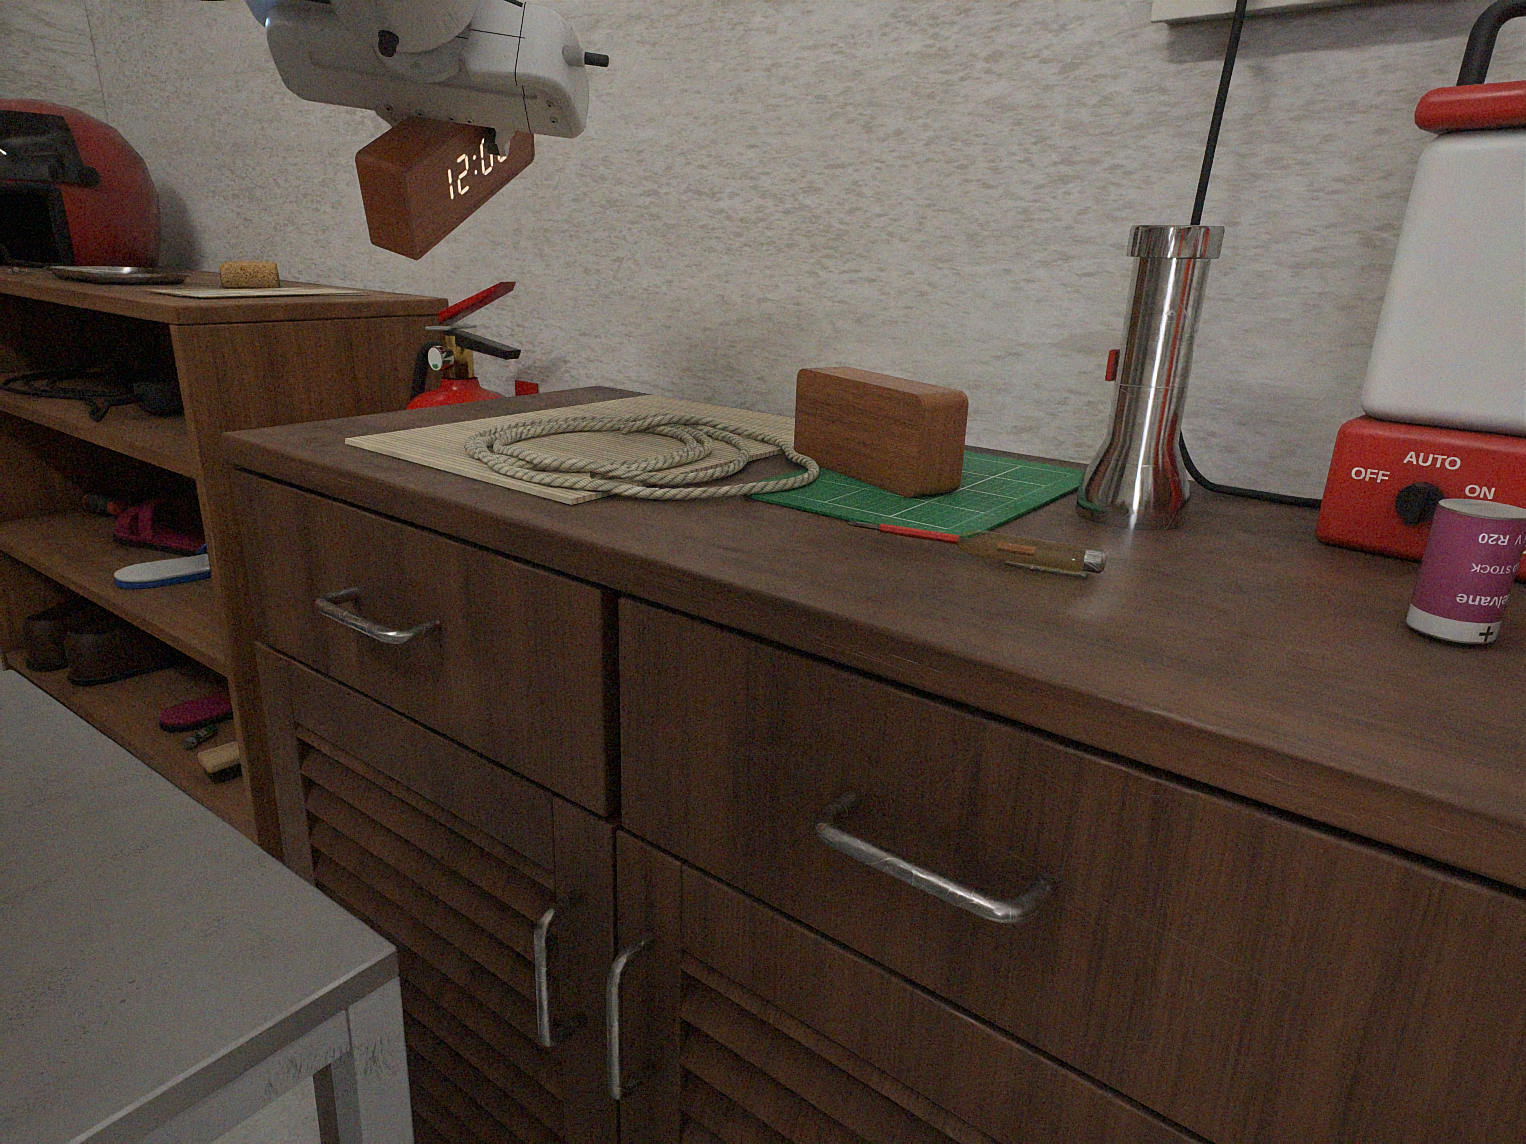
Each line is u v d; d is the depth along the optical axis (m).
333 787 0.847
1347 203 0.656
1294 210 0.674
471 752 0.700
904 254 0.856
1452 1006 0.344
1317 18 0.644
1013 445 0.836
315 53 0.643
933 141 0.817
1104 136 0.736
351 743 0.806
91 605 1.711
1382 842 0.352
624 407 0.965
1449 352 0.537
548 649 0.613
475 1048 0.806
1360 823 0.346
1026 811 0.428
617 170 1.035
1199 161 0.702
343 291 1.235
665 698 0.556
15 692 0.655
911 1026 0.500
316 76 0.661
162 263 1.717
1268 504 0.687
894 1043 0.510
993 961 0.458
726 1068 0.610
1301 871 0.363
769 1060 0.578
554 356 1.164
